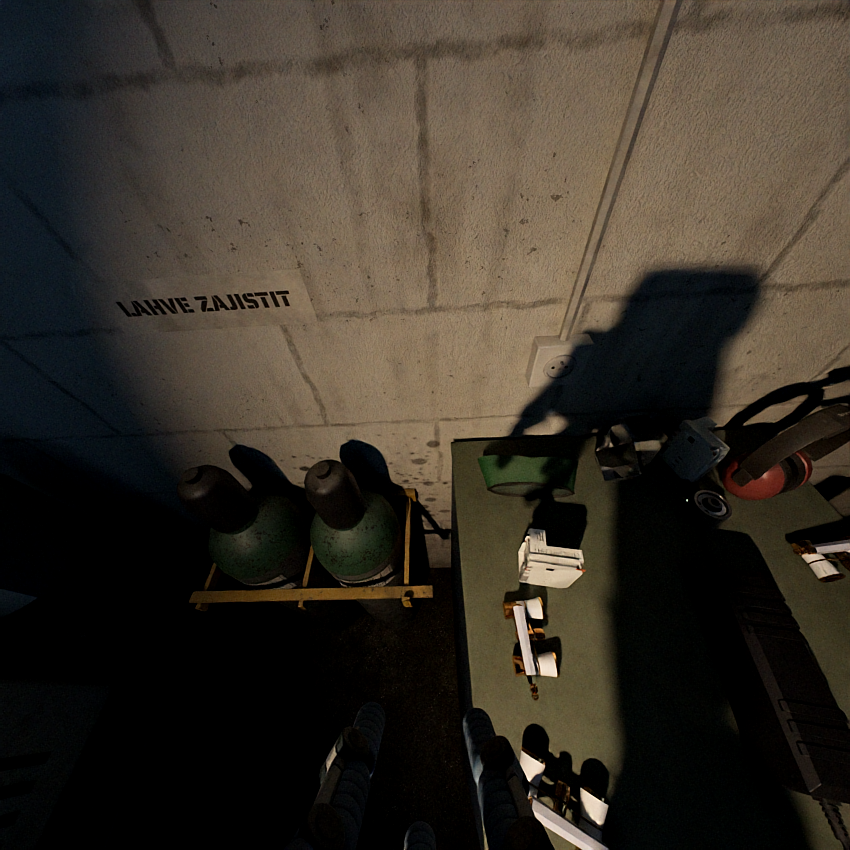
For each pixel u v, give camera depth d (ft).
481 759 0.462
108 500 2.992
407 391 1.947
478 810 1.421
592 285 1.450
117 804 1.941
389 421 2.159
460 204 1.208
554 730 1.262
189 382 1.880
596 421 2.173
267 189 1.168
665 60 0.936
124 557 2.500
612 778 1.170
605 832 1.092
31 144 1.069
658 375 1.863
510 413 2.106
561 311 1.548
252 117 1.023
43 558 1.982
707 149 1.090
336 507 1.883
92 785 2.001
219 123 1.033
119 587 2.440
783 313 1.564
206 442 2.323
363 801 0.403
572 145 1.080
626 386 1.928
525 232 1.282
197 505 1.862
